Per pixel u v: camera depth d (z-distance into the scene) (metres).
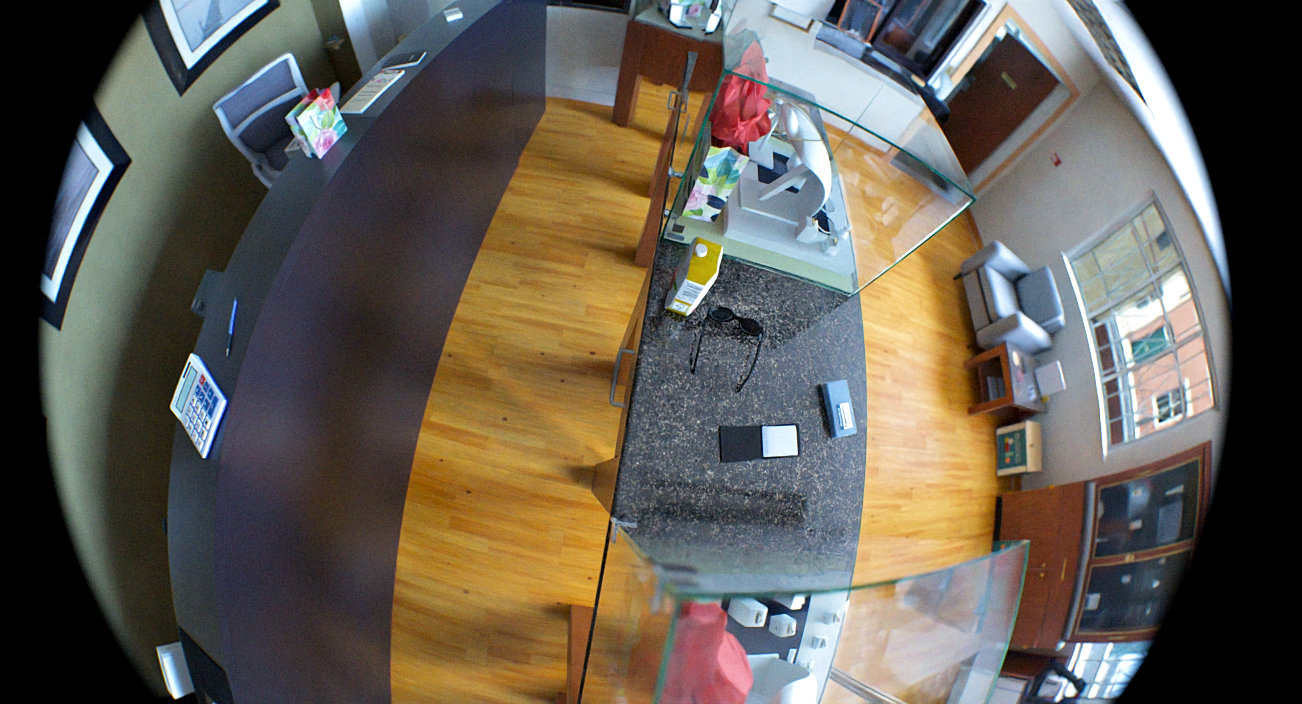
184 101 0.478
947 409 1.967
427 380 1.480
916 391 1.960
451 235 1.419
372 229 0.862
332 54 1.363
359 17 1.247
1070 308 1.546
